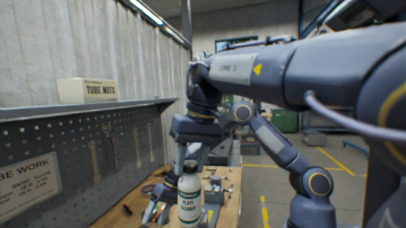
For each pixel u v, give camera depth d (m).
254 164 3.468
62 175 0.644
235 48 0.255
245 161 3.642
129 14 1.106
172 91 1.739
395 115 0.083
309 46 0.134
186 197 0.368
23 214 0.563
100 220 0.799
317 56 0.126
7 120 0.543
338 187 2.522
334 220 0.523
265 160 3.646
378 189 0.354
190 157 0.640
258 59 0.182
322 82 0.119
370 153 0.365
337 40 0.118
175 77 1.816
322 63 0.121
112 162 0.881
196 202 0.378
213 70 0.264
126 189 0.978
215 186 0.891
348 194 2.344
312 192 0.539
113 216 0.822
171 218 0.791
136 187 1.080
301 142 4.798
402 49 0.081
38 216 0.619
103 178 0.825
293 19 5.680
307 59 0.131
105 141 0.839
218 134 0.372
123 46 1.048
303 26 5.631
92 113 0.771
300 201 0.568
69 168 0.669
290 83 0.142
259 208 2.144
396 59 0.080
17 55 0.564
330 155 3.757
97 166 0.793
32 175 0.552
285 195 2.387
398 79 0.080
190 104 0.333
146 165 1.173
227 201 0.897
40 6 0.629
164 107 1.355
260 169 3.230
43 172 0.582
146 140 1.178
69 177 0.669
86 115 0.743
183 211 0.378
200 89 0.322
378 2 0.280
